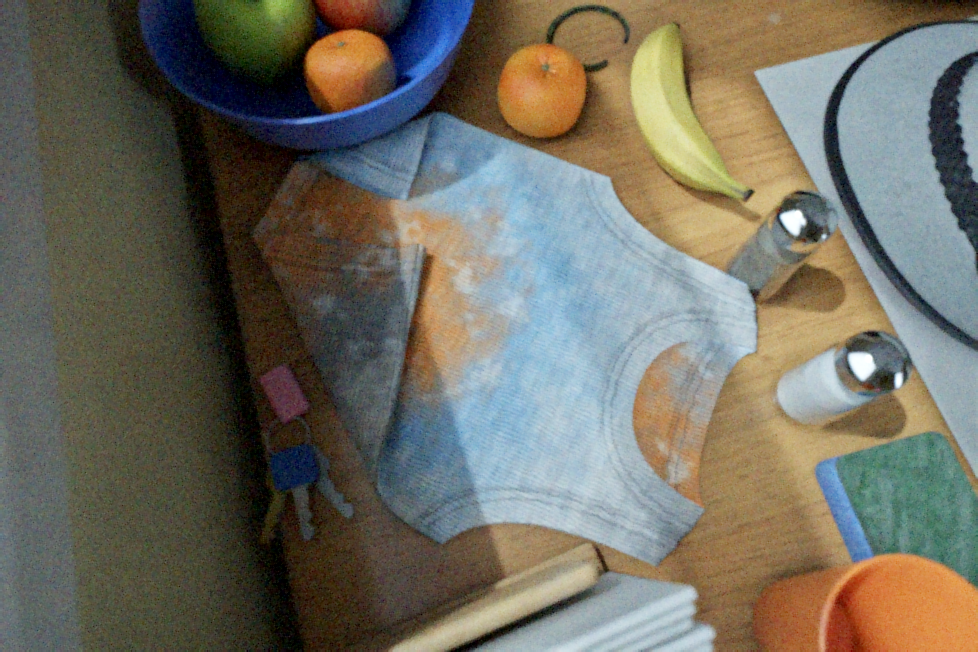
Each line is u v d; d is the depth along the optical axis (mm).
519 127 430
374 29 434
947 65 432
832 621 325
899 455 338
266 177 437
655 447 370
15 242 216
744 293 387
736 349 390
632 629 194
